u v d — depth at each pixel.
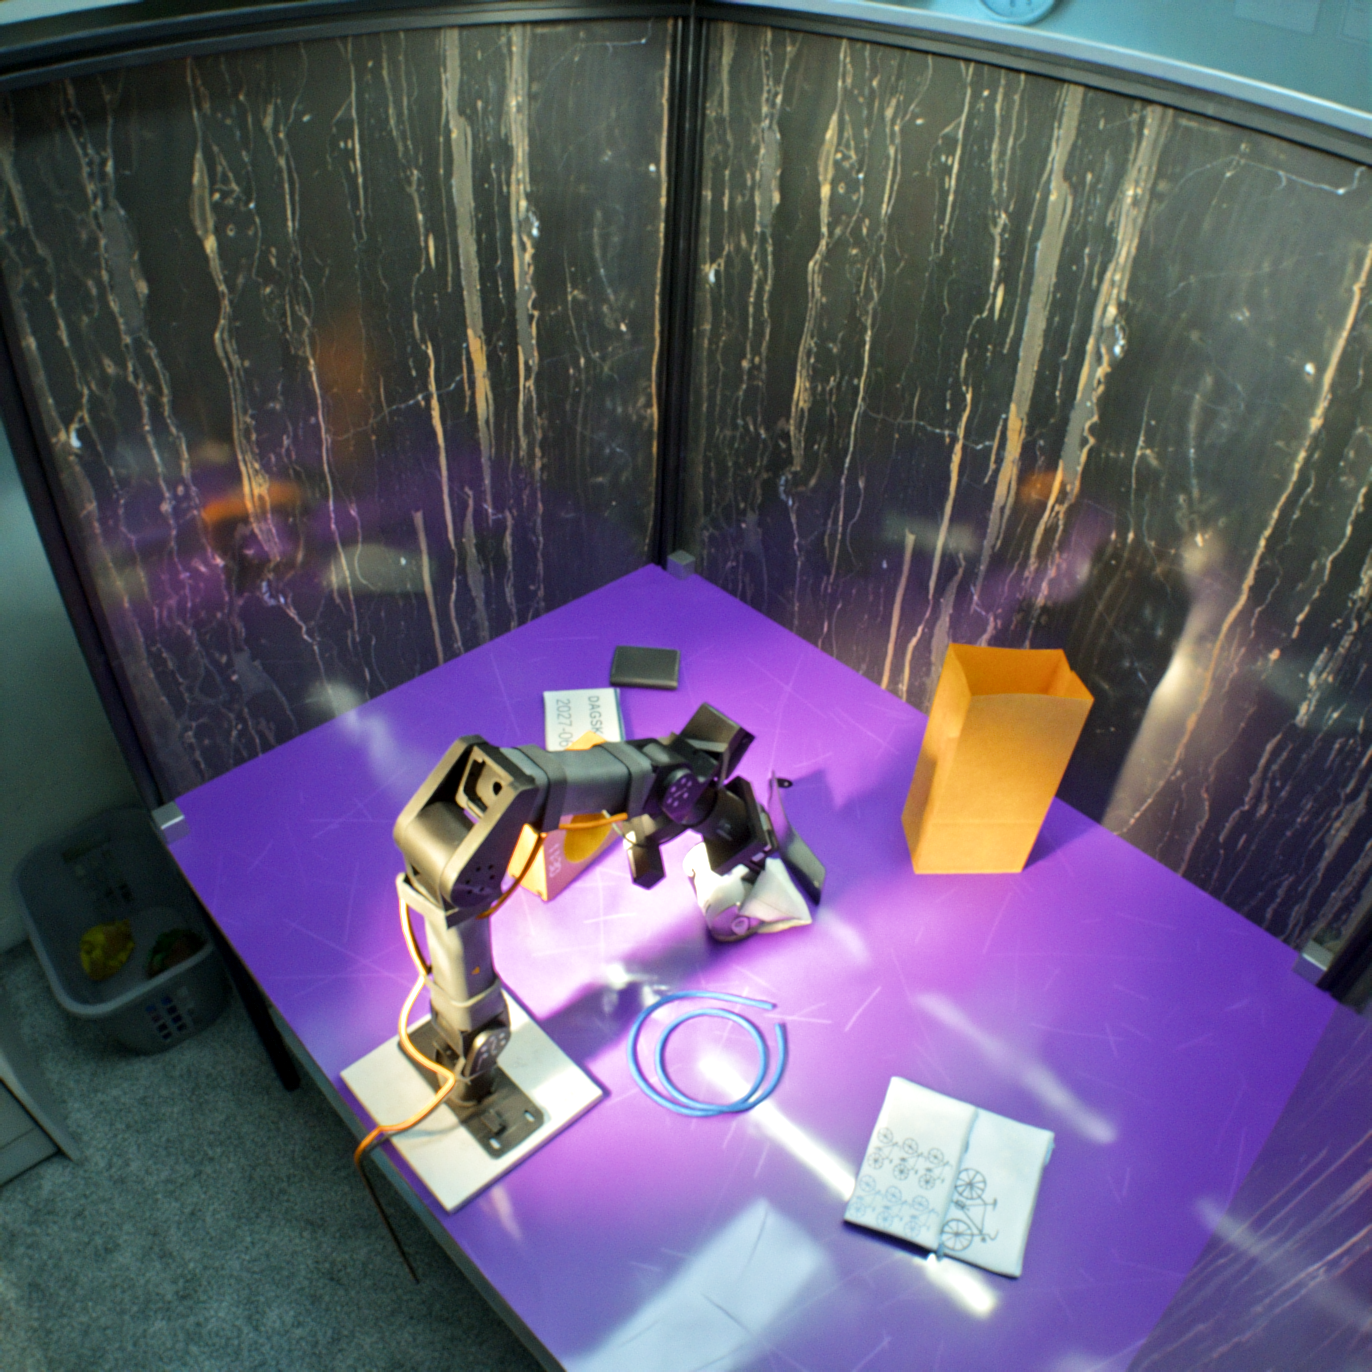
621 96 1.341
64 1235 1.561
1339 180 0.864
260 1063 1.890
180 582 1.240
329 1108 1.831
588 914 1.289
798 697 1.645
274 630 1.386
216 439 1.182
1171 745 1.304
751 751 1.541
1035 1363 0.869
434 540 1.520
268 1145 1.758
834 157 1.295
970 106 1.122
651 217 1.499
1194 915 1.321
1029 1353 0.877
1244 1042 1.161
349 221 1.161
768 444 1.627
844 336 1.421
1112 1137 1.065
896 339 1.359
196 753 1.385
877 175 1.261
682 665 1.694
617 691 1.605
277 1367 1.443
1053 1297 0.922
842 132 1.268
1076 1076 1.127
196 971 1.799
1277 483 1.055
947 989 1.222
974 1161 1.036
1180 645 1.235
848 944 1.271
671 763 0.996
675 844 1.389
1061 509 1.285
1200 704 1.246
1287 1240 0.670
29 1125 1.593
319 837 1.359
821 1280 0.938
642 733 1.560
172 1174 1.687
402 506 1.445
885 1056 1.146
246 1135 1.768
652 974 1.223
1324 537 1.038
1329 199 0.880
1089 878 1.370
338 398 1.280
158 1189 1.660
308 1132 1.788
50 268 0.936
